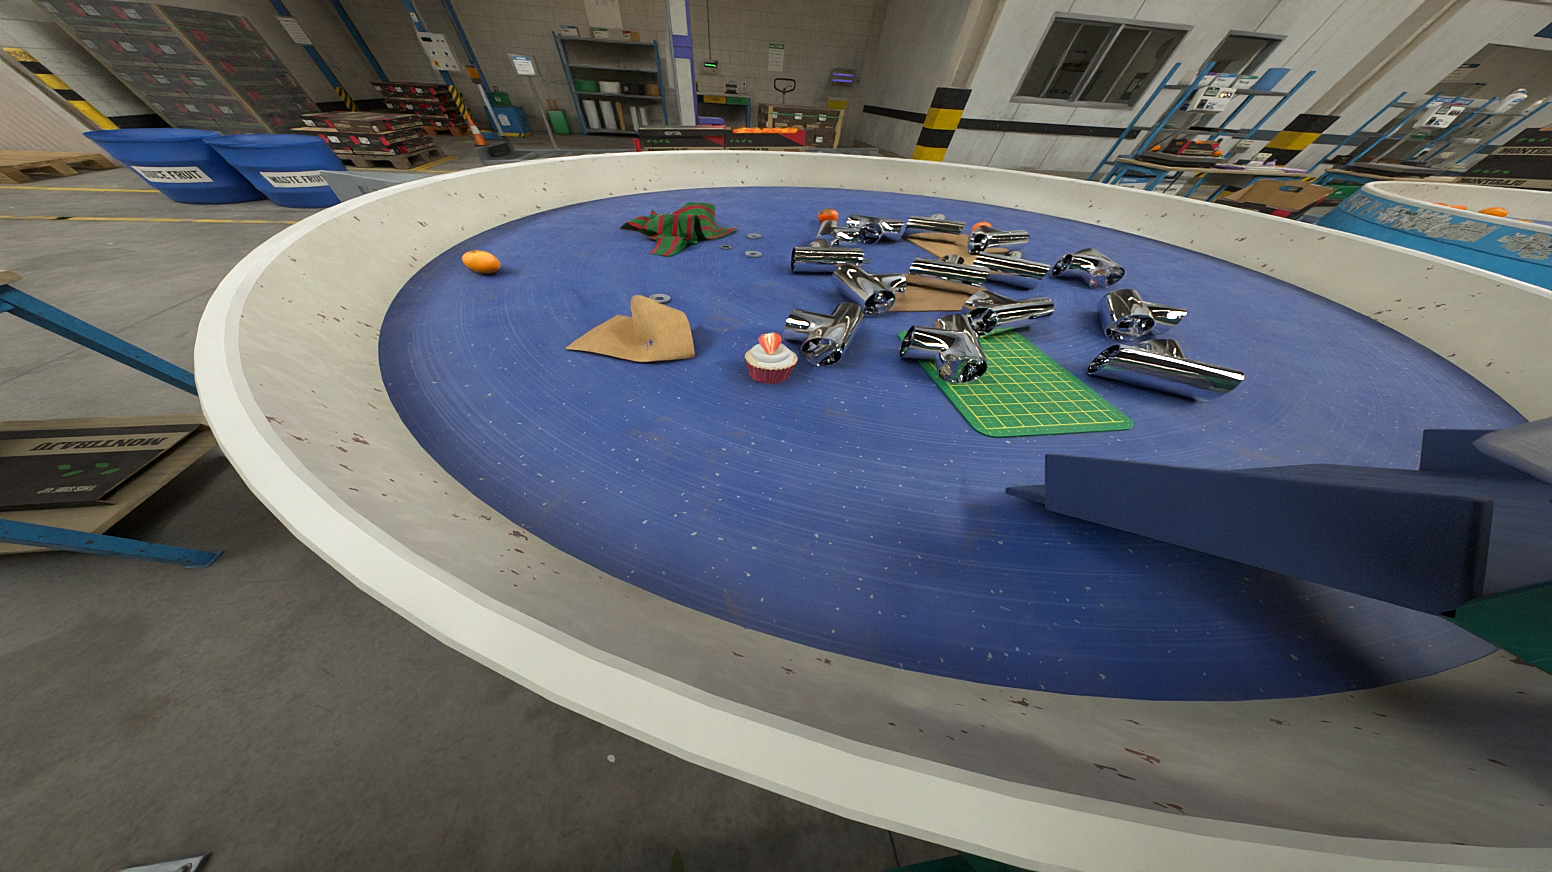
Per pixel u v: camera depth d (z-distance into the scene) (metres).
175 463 0.950
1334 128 6.347
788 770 0.131
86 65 3.590
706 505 0.335
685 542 0.308
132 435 0.969
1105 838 0.123
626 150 2.475
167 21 3.323
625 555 0.297
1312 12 4.959
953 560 0.308
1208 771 0.167
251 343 0.324
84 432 0.968
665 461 0.371
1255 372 0.561
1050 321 0.656
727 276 0.730
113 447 0.937
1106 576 0.305
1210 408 0.487
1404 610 0.297
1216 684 0.251
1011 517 0.343
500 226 0.884
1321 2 4.881
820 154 1.351
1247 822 0.132
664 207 1.089
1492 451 0.080
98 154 3.713
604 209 1.040
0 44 3.148
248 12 4.978
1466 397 0.540
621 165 1.130
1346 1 4.899
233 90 3.743
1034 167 6.346
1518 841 0.133
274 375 0.309
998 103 5.481
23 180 3.278
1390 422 0.484
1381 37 5.309
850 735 0.146
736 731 0.138
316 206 3.168
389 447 0.330
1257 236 0.940
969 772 0.137
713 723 0.139
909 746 0.147
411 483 0.288
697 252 0.822
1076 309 0.700
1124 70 5.351
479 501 0.323
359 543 0.184
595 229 0.904
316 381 0.348
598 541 0.304
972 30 3.632
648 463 0.368
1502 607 0.117
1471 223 1.127
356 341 0.467
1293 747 0.194
